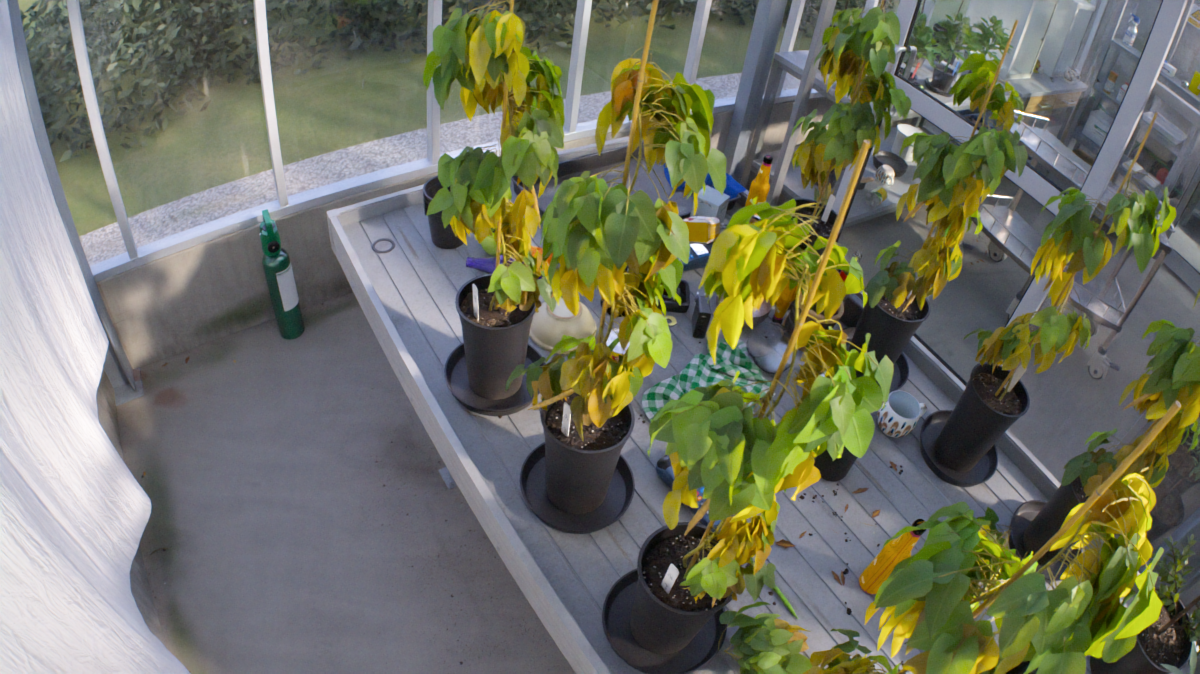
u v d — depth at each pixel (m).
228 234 2.233
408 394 1.567
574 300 0.950
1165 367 0.985
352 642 1.785
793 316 1.717
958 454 1.488
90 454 1.130
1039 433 2.702
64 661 0.677
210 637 1.688
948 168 1.249
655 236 0.848
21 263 1.101
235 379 2.358
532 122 1.071
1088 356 3.135
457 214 1.162
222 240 2.223
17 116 1.035
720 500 0.749
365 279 1.652
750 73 3.111
